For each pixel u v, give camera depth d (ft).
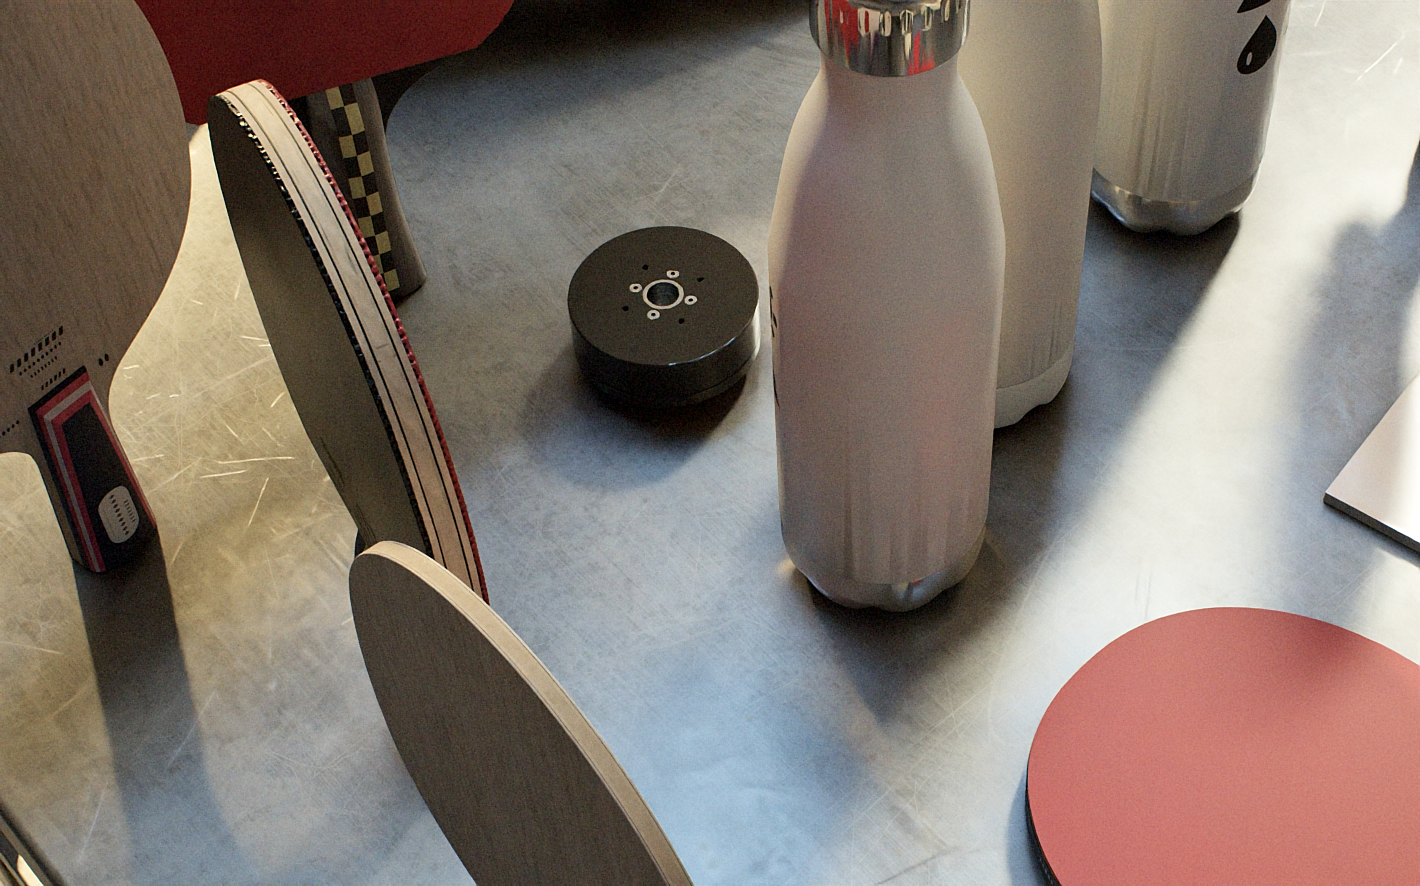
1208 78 2.760
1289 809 2.447
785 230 2.249
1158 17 2.704
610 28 3.249
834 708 2.585
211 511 2.754
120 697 2.600
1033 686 2.600
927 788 2.524
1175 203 2.921
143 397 2.858
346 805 2.516
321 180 1.880
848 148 2.139
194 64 2.587
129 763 2.550
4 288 2.382
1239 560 2.701
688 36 3.238
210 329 2.923
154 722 2.581
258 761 2.550
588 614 2.662
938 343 2.283
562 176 3.078
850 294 2.231
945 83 2.112
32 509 2.757
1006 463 2.788
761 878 2.460
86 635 2.650
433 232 3.019
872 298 2.228
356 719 2.581
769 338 2.908
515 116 3.146
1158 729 2.509
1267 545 2.713
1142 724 2.513
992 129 2.414
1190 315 2.925
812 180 2.179
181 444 2.814
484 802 1.956
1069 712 2.524
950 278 2.232
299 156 1.891
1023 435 2.813
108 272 2.492
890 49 2.037
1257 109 2.843
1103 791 2.463
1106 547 2.713
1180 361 2.881
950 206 2.179
